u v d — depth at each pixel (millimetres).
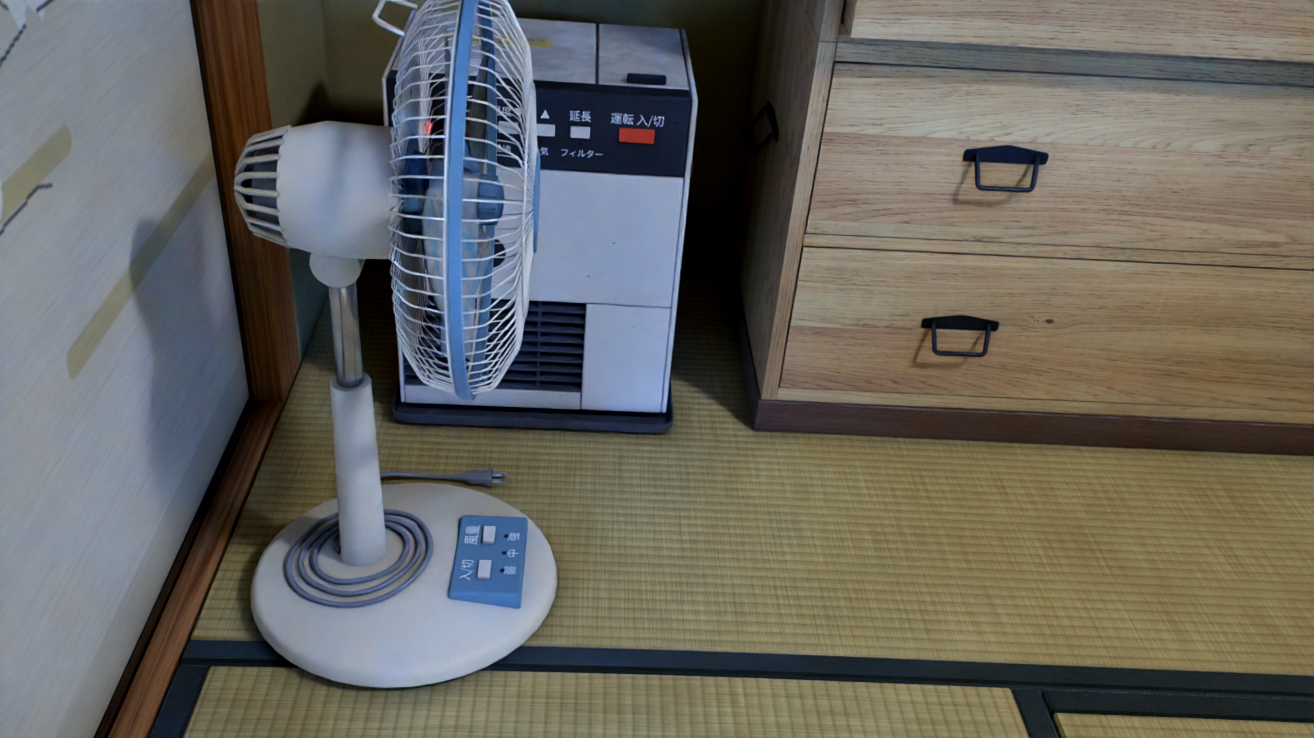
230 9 1281
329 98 1786
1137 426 1610
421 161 1014
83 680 1057
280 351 1548
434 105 1324
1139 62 1325
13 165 883
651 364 1531
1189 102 1354
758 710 1195
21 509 921
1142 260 1468
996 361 1548
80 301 1010
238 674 1187
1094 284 1486
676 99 1328
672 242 1430
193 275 1300
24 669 941
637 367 1533
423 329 1500
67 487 1002
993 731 1198
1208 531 1493
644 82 1352
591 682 1208
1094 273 1477
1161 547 1460
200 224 1316
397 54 1375
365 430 1161
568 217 1407
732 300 1870
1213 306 1509
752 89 1789
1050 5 1234
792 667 1246
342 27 1737
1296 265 1479
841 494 1497
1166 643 1322
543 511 1425
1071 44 1259
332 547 1272
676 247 1435
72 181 985
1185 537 1479
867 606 1331
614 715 1176
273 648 1217
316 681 1186
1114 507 1519
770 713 1193
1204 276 1484
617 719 1172
